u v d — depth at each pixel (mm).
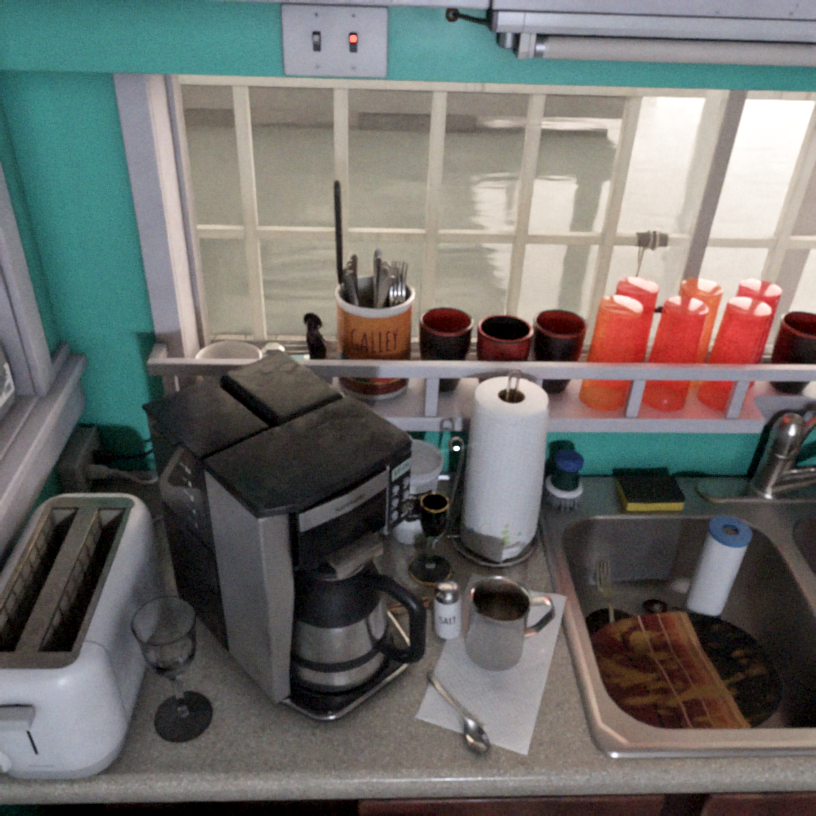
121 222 1176
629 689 1225
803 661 1251
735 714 1182
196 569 1081
